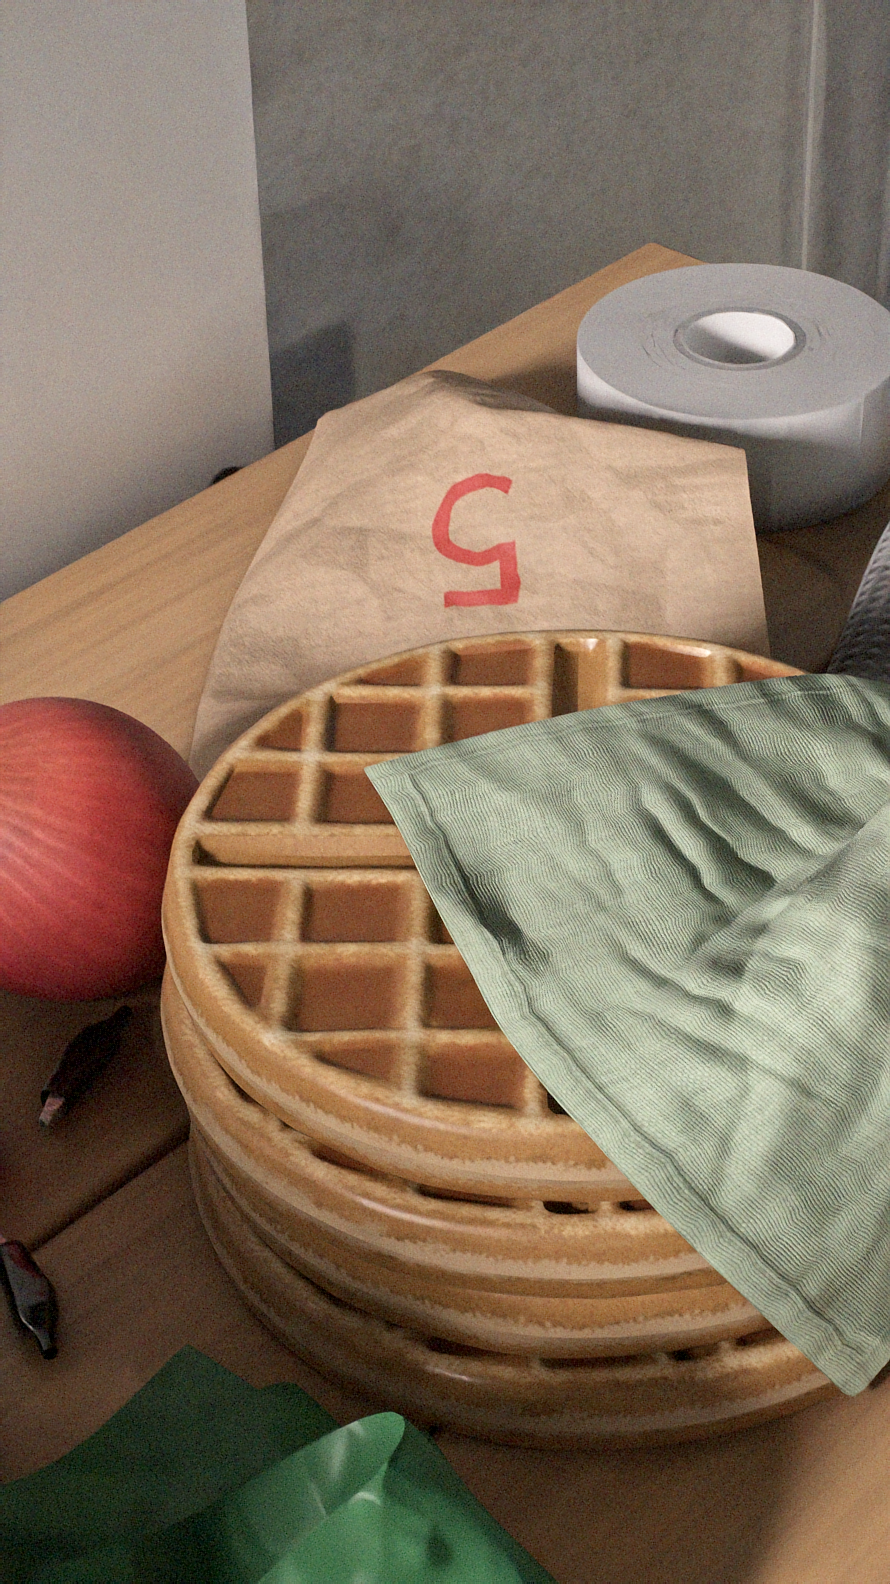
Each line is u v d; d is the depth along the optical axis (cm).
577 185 115.6
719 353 91.3
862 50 126.7
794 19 122.1
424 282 110.9
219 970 61.1
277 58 100.4
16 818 66.8
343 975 61.2
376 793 66.0
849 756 66.0
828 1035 57.1
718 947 60.1
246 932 62.2
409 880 63.3
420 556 83.1
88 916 67.3
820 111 126.2
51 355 85.8
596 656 70.2
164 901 63.9
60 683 82.5
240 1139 60.4
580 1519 59.1
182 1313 63.7
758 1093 57.2
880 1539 58.6
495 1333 59.5
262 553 86.1
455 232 111.1
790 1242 58.5
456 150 109.3
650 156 118.4
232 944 61.7
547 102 112.2
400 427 86.4
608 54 113.8
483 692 68.7
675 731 66.8
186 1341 63.1
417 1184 58.9
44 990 69.0
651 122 117.6
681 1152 57.1
